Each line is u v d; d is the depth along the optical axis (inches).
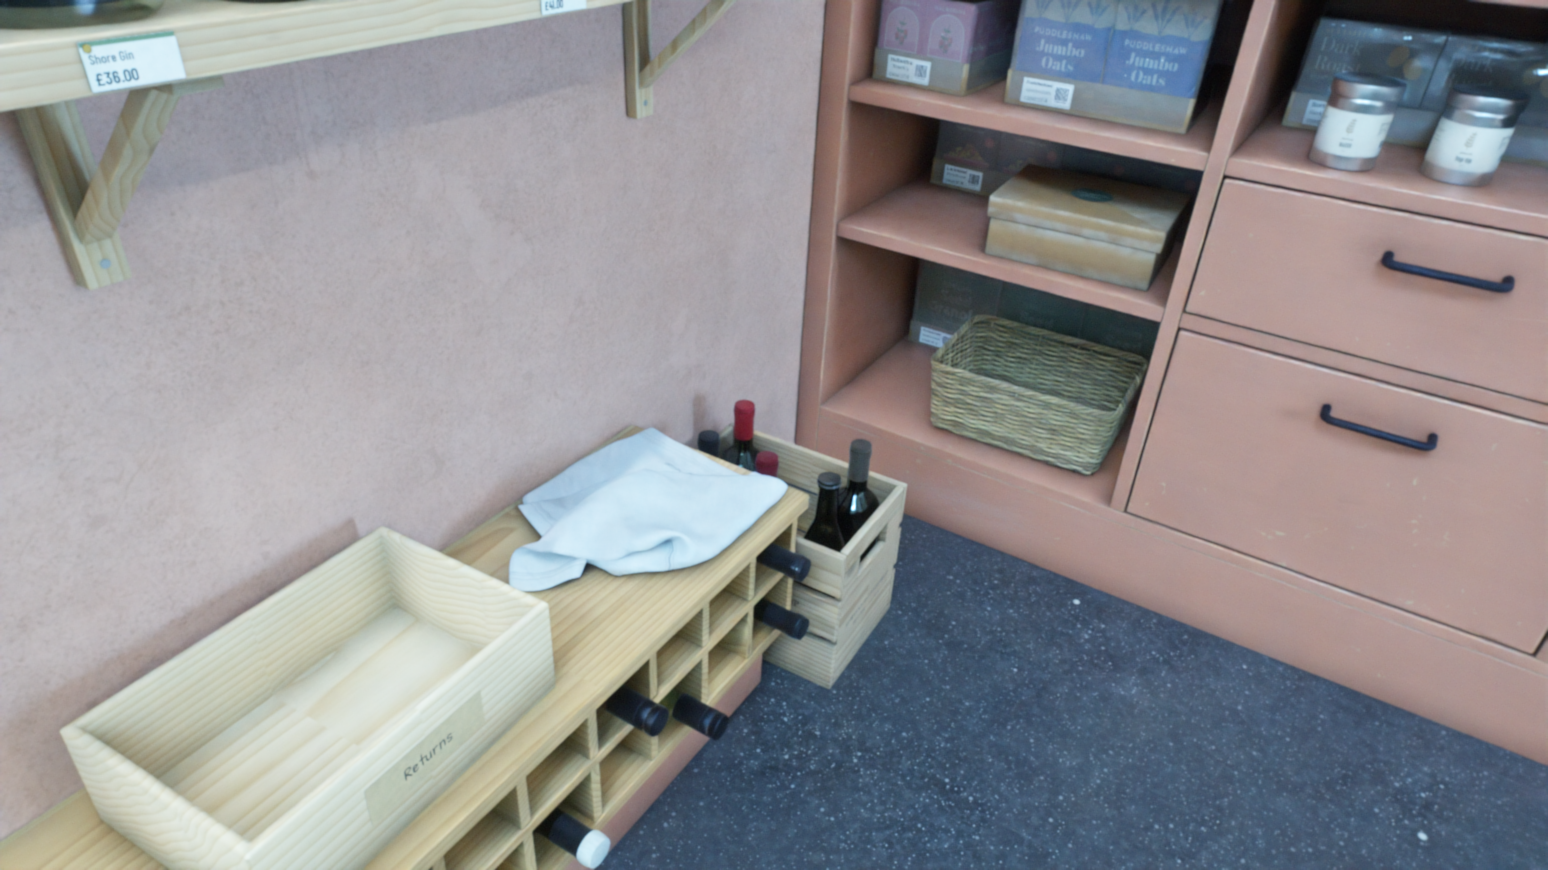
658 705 40.17
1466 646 53.79
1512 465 48.99
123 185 25.78
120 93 27.81
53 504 29.82
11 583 29.57
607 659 39.25
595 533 43.67
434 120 36.82
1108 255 56.35
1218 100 59.57
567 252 45.24
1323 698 57.51
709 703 48.18
